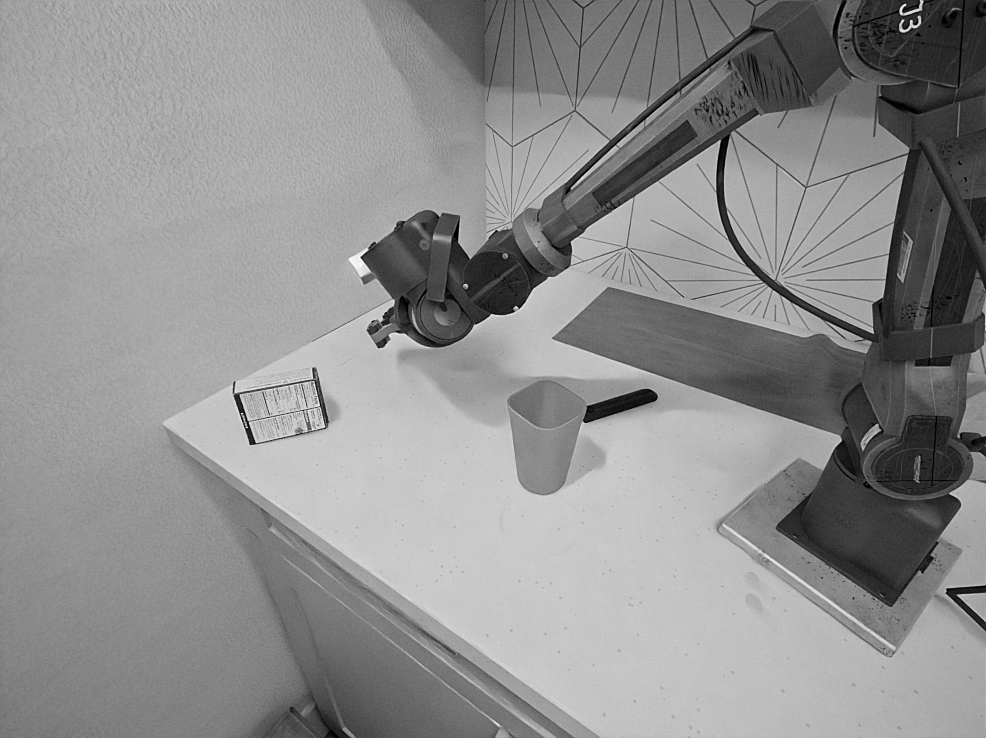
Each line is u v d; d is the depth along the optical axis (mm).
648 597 428
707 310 848
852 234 705
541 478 499
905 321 333
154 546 661
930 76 253
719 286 840
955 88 253
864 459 373
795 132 689
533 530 485
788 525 467
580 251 957
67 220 481
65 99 453
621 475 543
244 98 579
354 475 543
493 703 499
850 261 720
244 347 679
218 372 659
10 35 414
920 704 361
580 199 357
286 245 683
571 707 360
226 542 755
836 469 418
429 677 569
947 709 359
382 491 525
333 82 665
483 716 530
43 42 431
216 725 858
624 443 583
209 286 614
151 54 495
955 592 398
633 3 728
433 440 588
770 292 799
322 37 633
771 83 283
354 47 674
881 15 247
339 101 681
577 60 806
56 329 501
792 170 711
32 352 491
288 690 992
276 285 689
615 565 454
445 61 817
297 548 636
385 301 876
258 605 851
